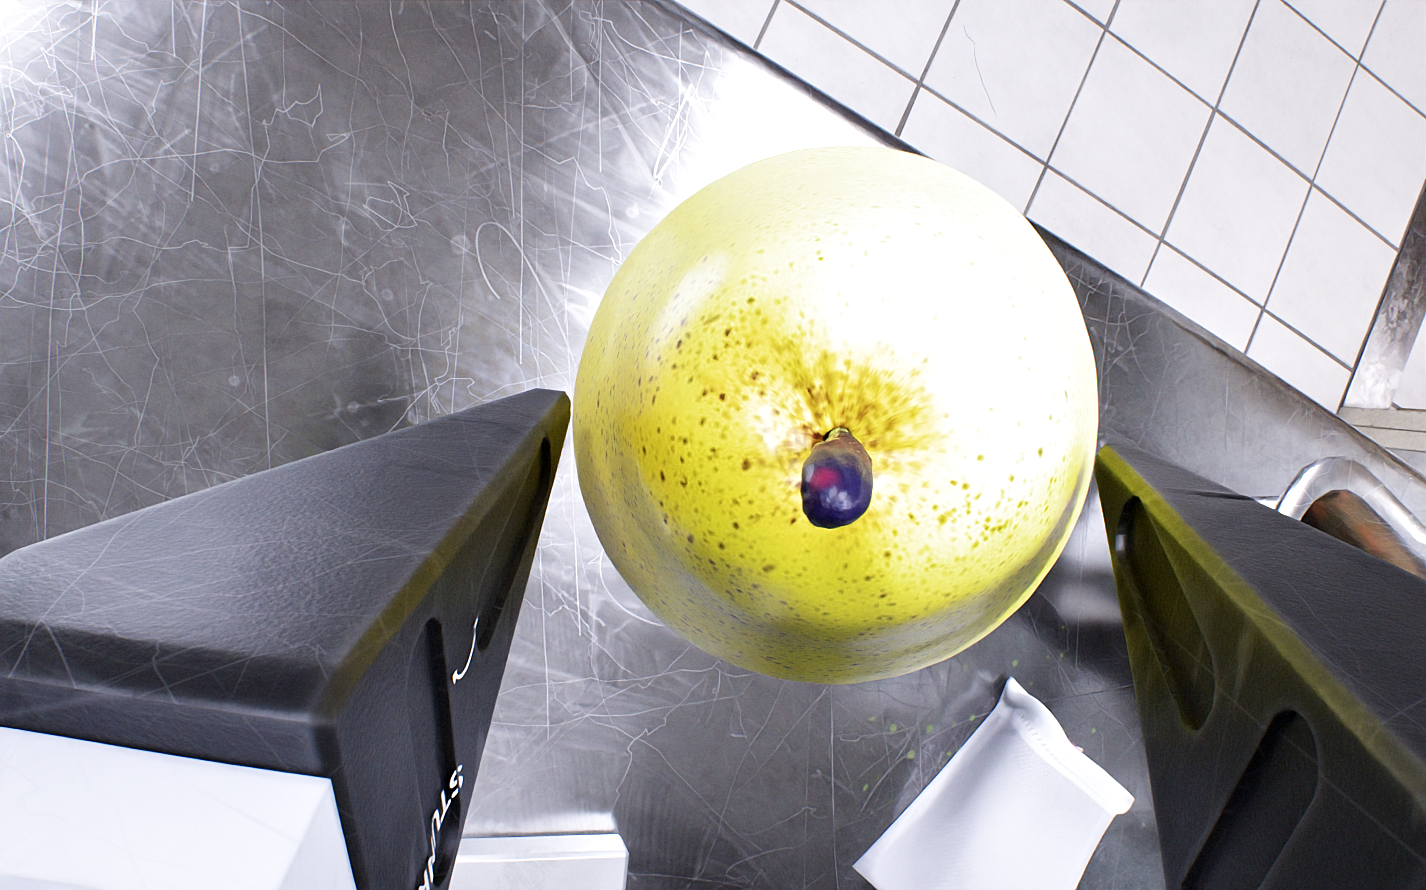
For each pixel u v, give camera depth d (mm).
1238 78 1480
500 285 342
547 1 339
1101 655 424
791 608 82
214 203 315
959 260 78
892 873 395
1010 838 380
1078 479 102
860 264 75
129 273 310
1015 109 1377
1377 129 1567
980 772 394
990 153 1372
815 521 57
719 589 86
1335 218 1554
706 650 121
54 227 302
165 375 315
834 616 82
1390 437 1482
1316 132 1531
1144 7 1424
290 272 323
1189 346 424
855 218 81
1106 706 427
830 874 396
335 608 59
